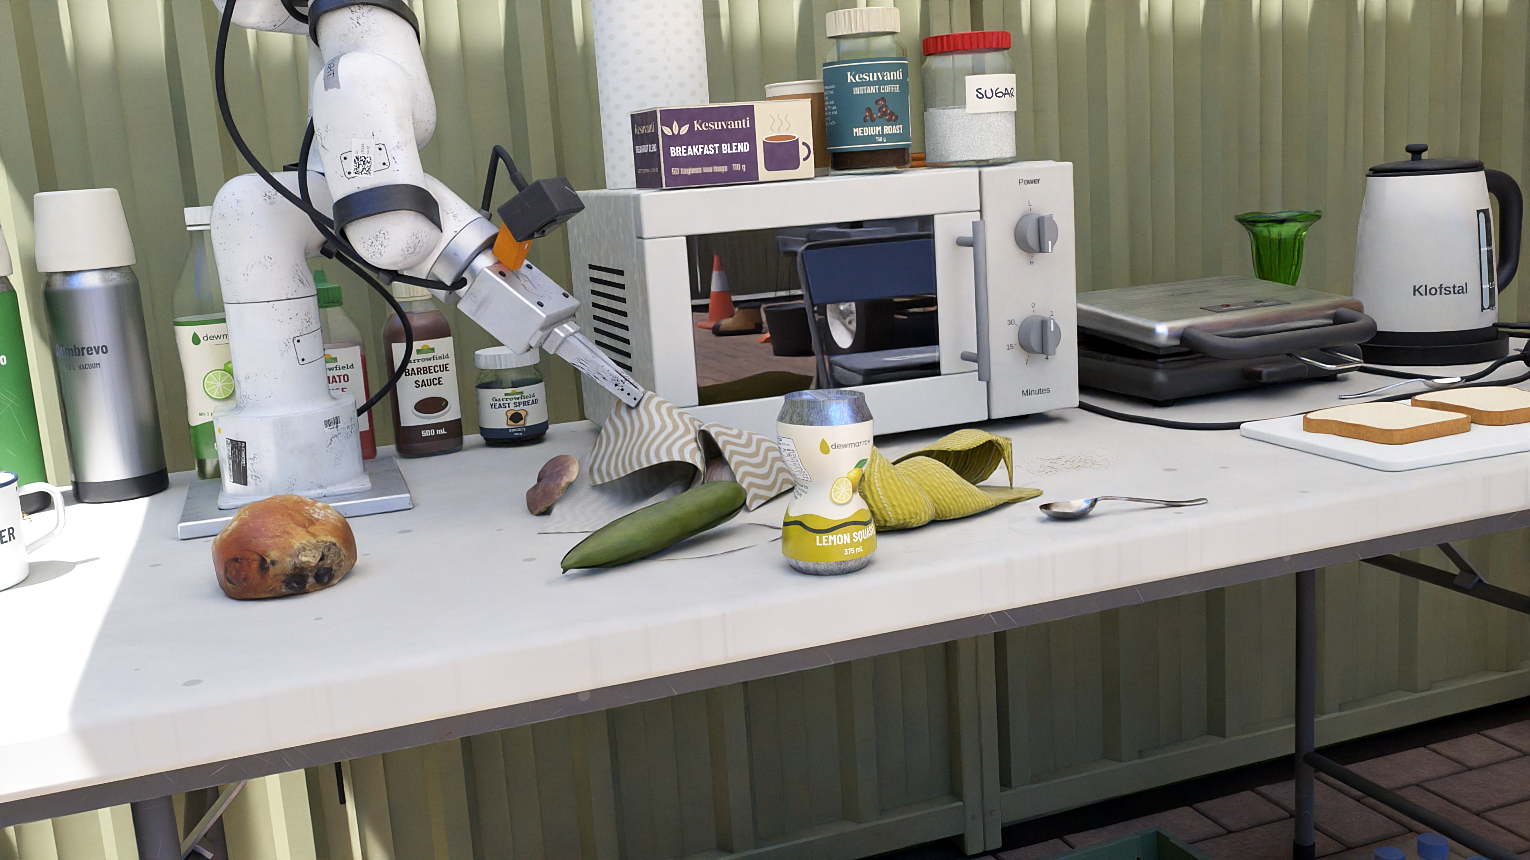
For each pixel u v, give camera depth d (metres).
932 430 1.445
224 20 1.168
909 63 1.907
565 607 0.939
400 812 1.826
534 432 1.506
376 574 1.050
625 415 1.198
